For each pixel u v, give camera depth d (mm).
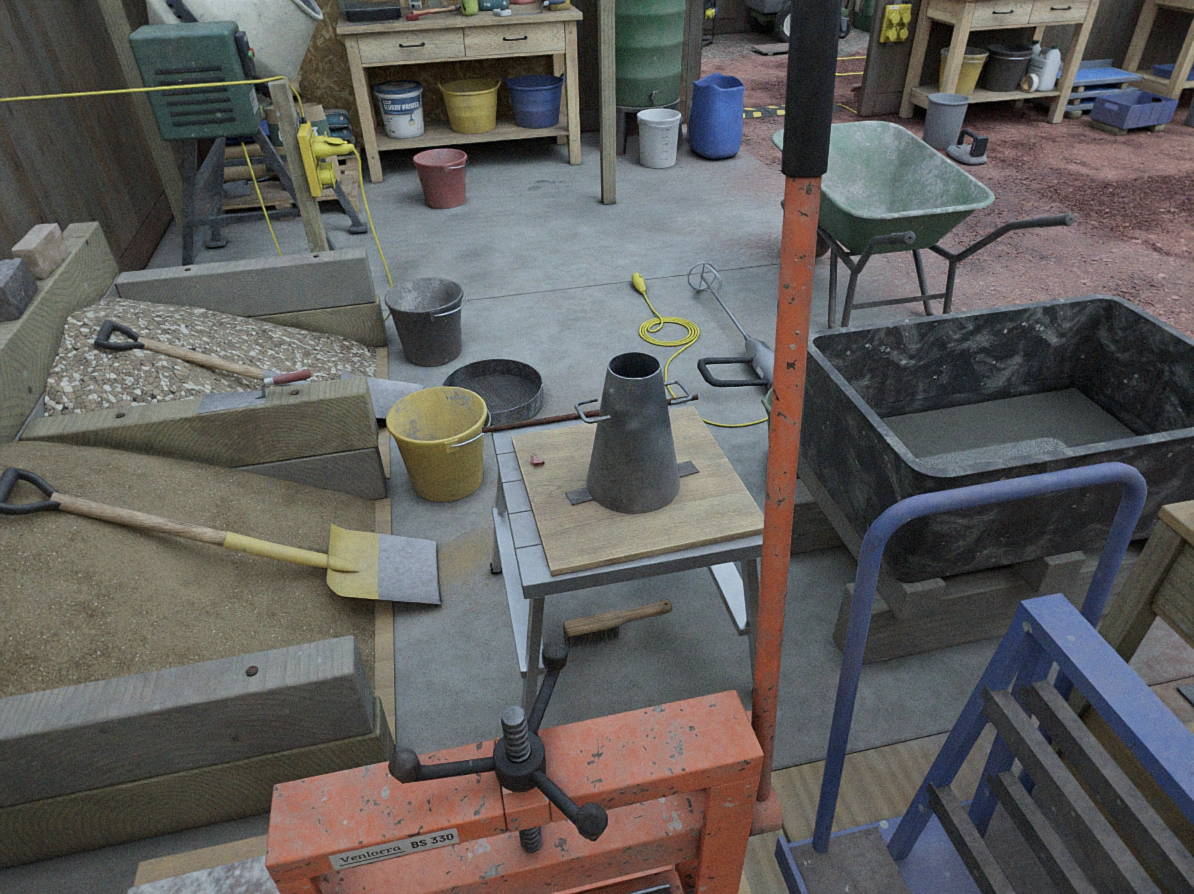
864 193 3521
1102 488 1696
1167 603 1257
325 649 1534
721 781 822
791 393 675
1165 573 1250
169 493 2083
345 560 2173
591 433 1884
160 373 2489
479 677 1957
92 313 2574
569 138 5056
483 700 1903
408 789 789
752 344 3052
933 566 1745
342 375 2876
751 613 1704
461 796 782
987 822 1362
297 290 3071
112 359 2451
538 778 766
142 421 2179
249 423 2249
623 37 4887
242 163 3984
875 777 1724
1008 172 4864
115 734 1447
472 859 883
